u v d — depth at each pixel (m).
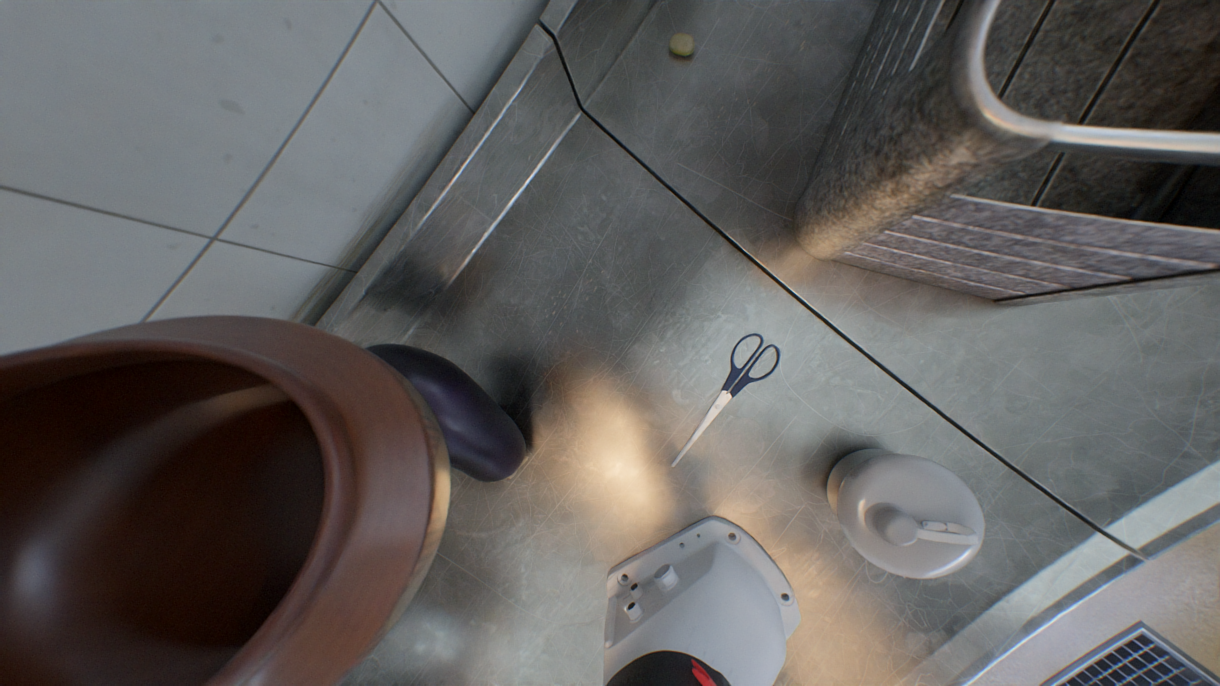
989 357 0.411
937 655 0.429
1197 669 1.200
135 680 0.224
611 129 0.453
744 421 0.445
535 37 0.360
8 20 0.207
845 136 0.338
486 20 0.348
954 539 0.332
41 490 0.231
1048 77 0.388
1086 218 0.246
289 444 0.262
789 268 0.432
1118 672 1.236
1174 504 0.397
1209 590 1.188
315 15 0.266
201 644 0.233
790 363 0.436
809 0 0.421
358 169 0.348
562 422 0.476
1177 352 0.394
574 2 0.355
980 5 0.195
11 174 0.234
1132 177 0.383
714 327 0.446
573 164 0.461
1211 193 0.342
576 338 0.469
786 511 0.443
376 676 0.522
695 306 0.448
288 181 0.315
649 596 0.424
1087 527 0.408
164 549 0.241
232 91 0.262
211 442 0.257
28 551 0.228
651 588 0.436
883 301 0.421
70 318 0.291
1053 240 0.275
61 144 0.236
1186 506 0.395
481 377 0.488
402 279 0.419
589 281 0.464
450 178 0.377
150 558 0.240
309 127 0.301
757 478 0.446
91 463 0.239
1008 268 0.330
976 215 0.267
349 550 0.181
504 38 0.371
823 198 0.345
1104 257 0.283
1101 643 1.221
